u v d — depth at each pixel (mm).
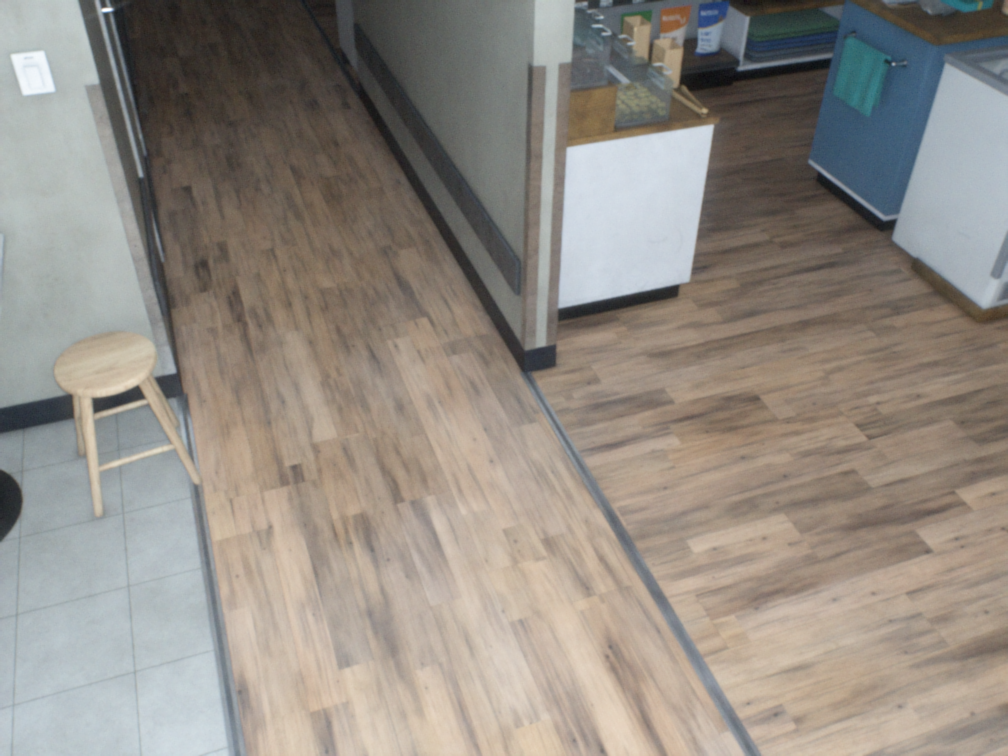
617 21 5539
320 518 2988
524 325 3429
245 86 5570
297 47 6047
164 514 2997
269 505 3029
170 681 2540
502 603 2742
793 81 5672
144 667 2573
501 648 2625
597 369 3567
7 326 3063
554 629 2674
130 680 2542
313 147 4968
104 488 3082
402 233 4311
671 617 2704
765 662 2596
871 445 3258
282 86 5573
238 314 3824
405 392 3459
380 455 3207
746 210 4488
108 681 2539
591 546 2907
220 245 4223
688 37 5758
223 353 3629
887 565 2857
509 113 3113
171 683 2536
